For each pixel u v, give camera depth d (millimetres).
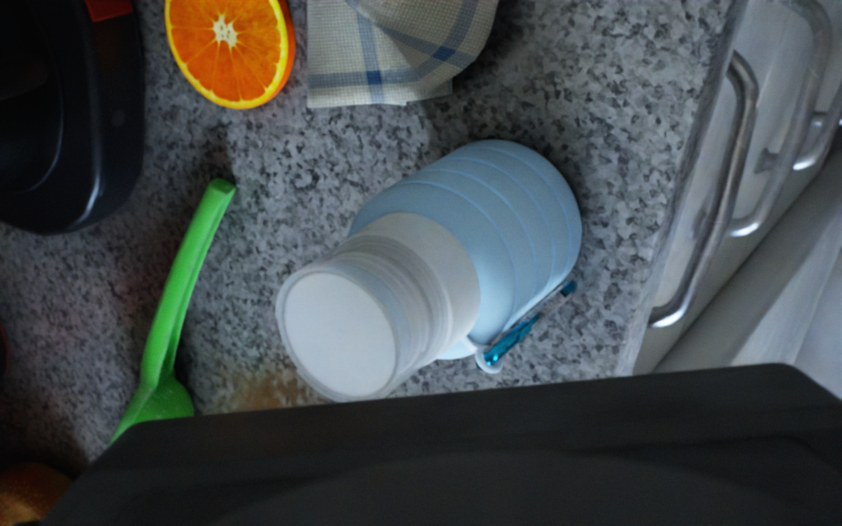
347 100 485
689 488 66
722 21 402
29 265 685
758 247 993
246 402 623
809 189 1127
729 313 883
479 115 471
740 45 618
